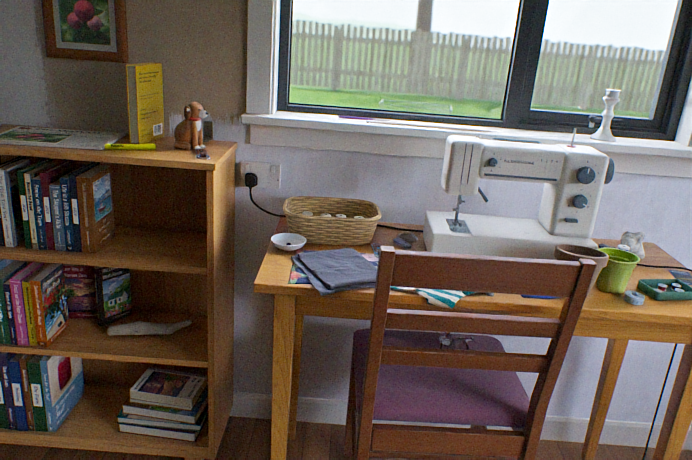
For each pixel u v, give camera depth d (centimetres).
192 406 174.6
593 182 141.0
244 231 179.2
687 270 154.5
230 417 200.2
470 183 142.8
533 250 143.0
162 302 186.1
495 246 142.8
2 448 178.6
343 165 171.6
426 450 139.5
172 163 142.8
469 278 117.1
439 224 148.2
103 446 173.2
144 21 159.3
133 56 162.4
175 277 183.0
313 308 135.6
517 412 140.7
